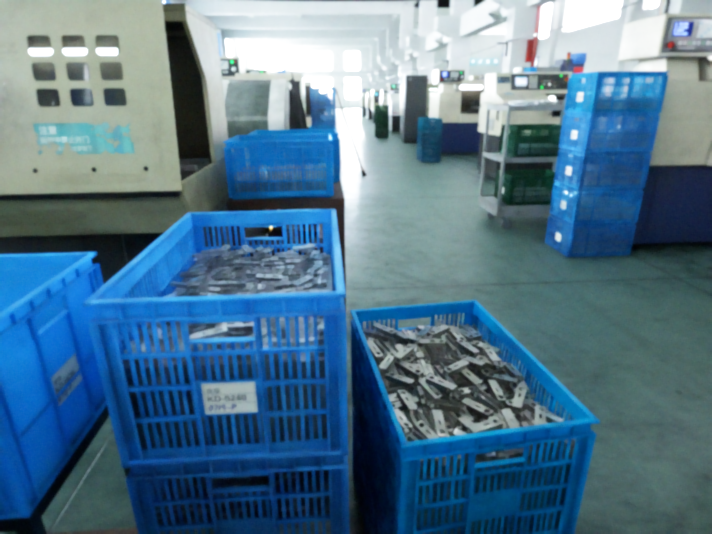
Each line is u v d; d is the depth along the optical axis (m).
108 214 1.651
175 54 2.164
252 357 0.671
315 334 0.664
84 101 2.211
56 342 0.743
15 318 0.639
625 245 3.317
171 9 1.666
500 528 0.865
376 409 0.967
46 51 2.076
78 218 1.662
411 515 0.810
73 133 1.481
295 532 0.807
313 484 0.764
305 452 0.730
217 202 2.065
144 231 1.755
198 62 1.857
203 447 0.714
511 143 3.887
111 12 1.405
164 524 0.774
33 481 0.665
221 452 0.728
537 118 5.958
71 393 0.781
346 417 0.710
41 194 1.532
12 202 1.565
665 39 3.025
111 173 1.519
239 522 0.783
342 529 0.795
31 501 0.669
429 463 0.800
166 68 1.453
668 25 2.995
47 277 0.867
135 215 1.665
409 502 0.798
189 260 1.068
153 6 1.408
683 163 3.216
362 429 1.188
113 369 0.663
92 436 0.849
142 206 1.622
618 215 3.236
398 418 0.874
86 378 0.819
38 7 1.390
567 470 0.847
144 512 0.762
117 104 2.225
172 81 2.204
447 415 0.914
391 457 0.870
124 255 1.878
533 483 0.838
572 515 0.874
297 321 0.654
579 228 3.252
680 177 3.279
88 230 1.729
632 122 3.255
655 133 3.039
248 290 0.921
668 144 3.162
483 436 0.764
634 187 3.163
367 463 1.124
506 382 0.989
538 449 0.831
